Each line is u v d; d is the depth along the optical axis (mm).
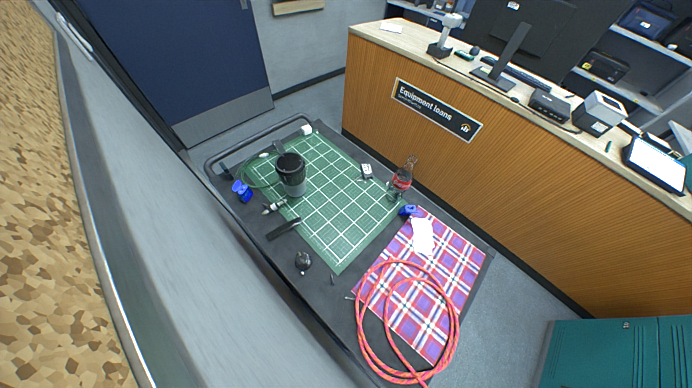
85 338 50
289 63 2002
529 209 1054
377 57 1171
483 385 955
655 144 797
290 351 266
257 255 896
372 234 517
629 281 852
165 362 66
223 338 148
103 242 80
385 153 1654
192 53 1245
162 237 180
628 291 877
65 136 109
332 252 481
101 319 59
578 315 1187
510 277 1306
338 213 542
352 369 668
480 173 1153
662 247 691
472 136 1055
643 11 1150
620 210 745
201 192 700
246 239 994
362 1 2113
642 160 652
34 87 105
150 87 1186
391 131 1462
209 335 134
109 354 53
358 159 664
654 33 1168
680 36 1082
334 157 655
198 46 1244
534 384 948
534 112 792
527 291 1259
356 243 500
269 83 1987
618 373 669
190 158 1604
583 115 745
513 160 974
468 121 1023
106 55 964
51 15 293
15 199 56
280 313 403
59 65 158
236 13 1277
